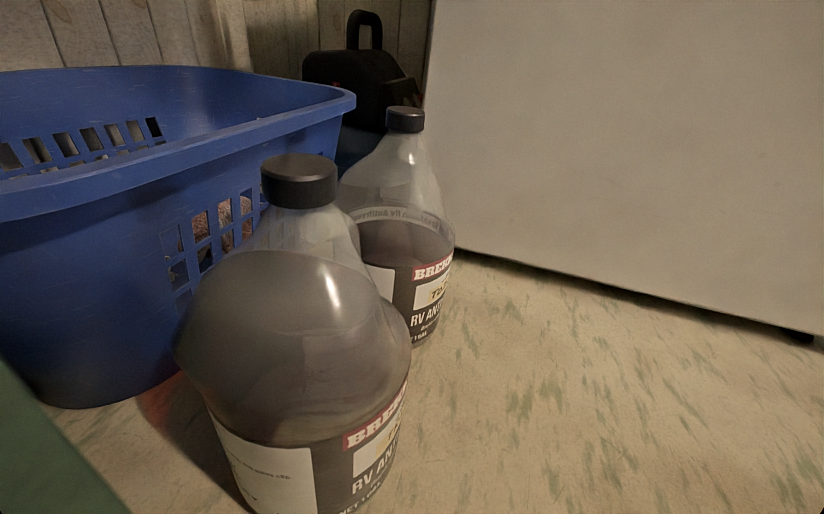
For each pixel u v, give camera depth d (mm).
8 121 426
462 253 686
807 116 396
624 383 453
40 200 195
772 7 360
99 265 257
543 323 535
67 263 239
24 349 267
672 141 445
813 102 388
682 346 525
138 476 307
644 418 411
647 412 419
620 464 362
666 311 596
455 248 699
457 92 489
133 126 622
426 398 403
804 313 507
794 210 446
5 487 51
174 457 322
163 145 267
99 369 314
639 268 543
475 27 443
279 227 687
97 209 239
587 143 474
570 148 484
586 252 555
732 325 583
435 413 388
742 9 368
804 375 502
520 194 538
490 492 325
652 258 529
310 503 246
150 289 309
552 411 406
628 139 458
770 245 474
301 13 969
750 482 361
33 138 498
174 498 296
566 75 441
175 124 632
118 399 354
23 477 53
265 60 897
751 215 462
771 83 391
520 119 483
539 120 477
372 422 221
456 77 480
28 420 52
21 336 257
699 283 528
